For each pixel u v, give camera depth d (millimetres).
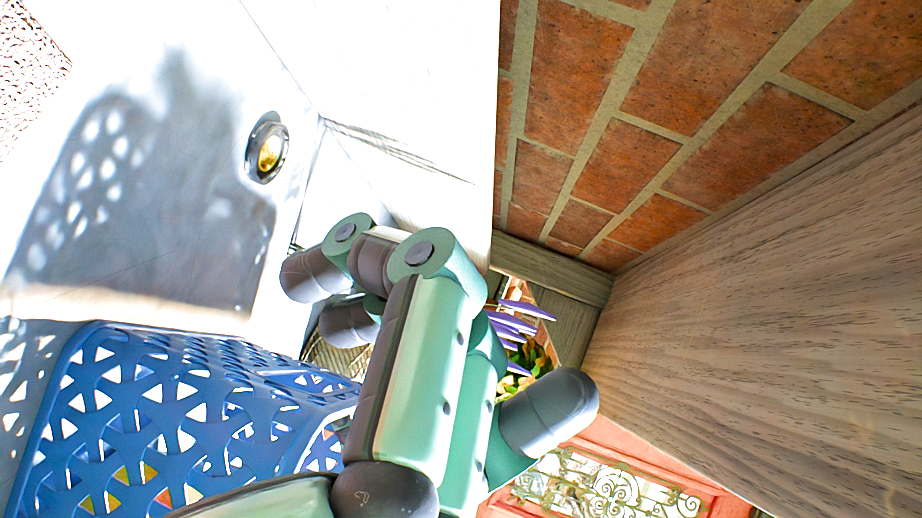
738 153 361
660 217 547
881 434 181
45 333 197
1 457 189
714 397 343
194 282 297
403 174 439
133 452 201
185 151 247
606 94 365
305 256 116
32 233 175
